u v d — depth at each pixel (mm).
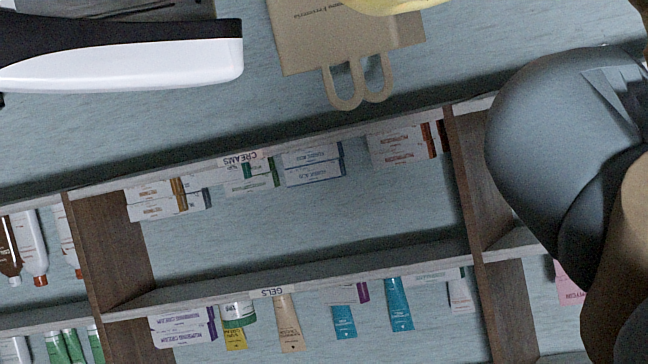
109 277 2364
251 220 2369
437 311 2257
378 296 2300
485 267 1970
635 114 98
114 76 462
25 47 455
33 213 2444
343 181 2263
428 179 2191
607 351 97
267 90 2277
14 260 2578
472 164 1971
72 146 2498
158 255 2484
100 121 2453
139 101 2401
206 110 2343
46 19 454
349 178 2256
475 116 2015
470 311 2169
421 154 2011
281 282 2168
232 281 2336
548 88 99
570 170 96
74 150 2499
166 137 2398
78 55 458
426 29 2115
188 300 2229
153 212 2263
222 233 2405
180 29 464
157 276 2500
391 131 2015
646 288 89
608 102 97
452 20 2091
